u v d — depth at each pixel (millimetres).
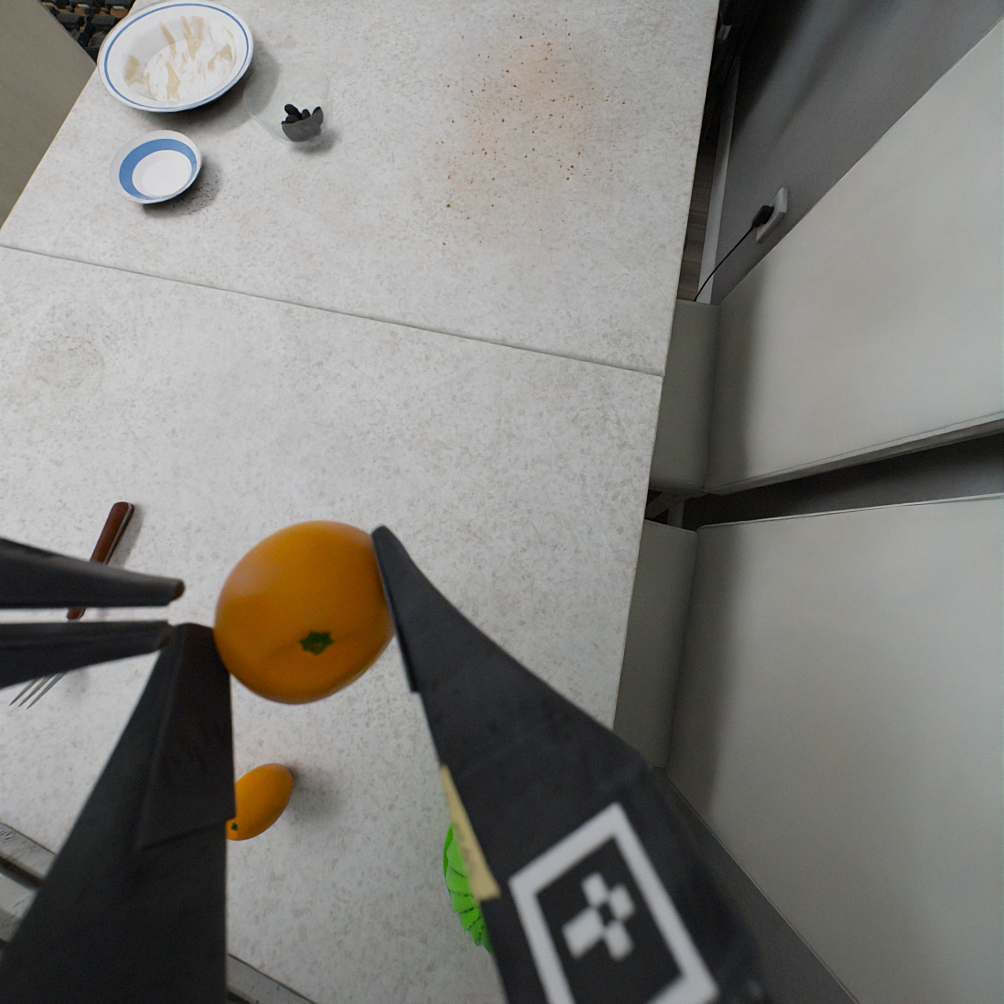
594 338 374
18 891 256
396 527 336
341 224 402
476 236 399
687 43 455
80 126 430
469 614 320
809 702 368
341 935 275
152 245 397
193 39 450
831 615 369
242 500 341
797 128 867
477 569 328
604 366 369
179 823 60
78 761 298
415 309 381
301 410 359
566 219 403
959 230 335
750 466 546
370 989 268
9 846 277
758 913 520
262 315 380
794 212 805
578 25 461
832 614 369
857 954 286
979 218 322
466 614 320
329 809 291
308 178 414
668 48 453
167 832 58
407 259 393
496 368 367
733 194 1164
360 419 357
